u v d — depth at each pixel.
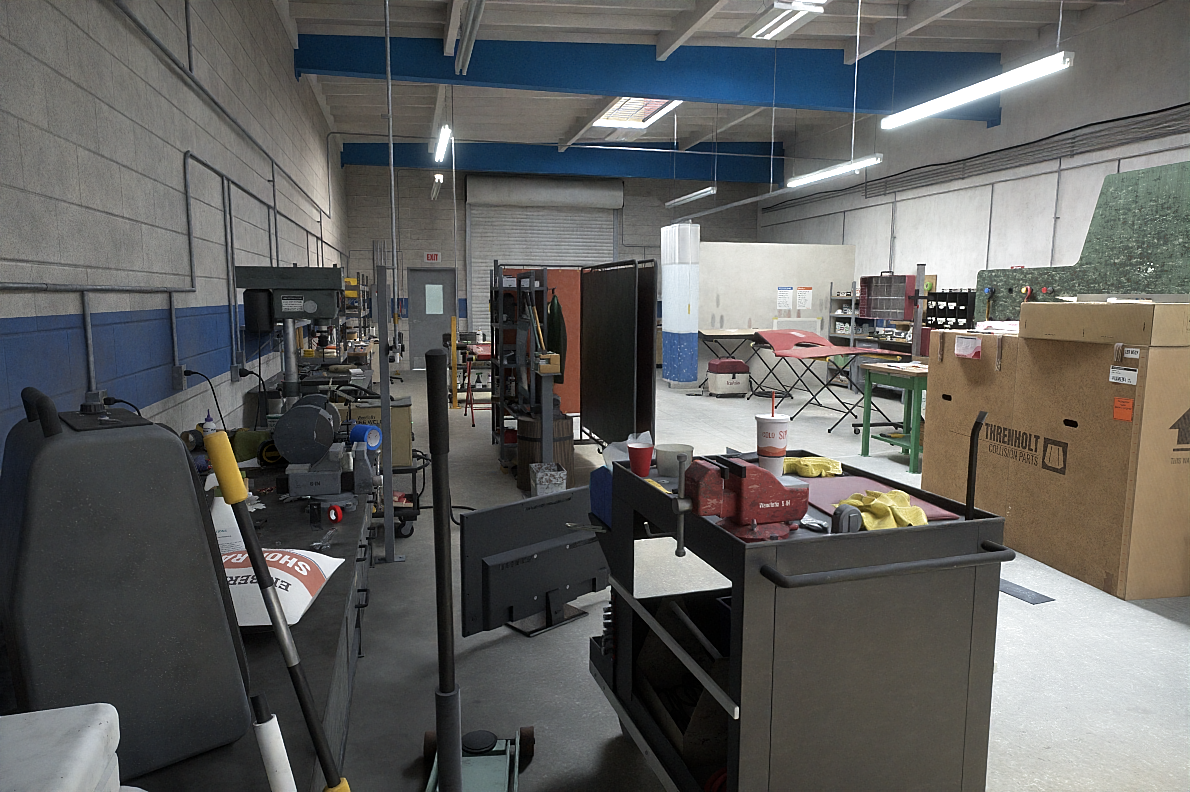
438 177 12.138
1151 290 5.111
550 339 7.328
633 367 5.687
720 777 2.015
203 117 4.313
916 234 11.955
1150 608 3.910
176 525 1.153
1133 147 8.414
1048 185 9.512
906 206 12.175
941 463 5.491
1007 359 4.812
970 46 10.025
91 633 1.094
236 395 4.933
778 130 14.615
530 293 5.538
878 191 12.761
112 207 2.926
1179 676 3.213
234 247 4.894
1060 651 3.424
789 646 1.688
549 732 2.757
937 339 5.513
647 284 5.740
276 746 0.968
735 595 1.671
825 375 13.735
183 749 1.192
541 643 3.458
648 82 9.084
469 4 5.701
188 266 3.923
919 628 1.794
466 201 15.284
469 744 2.514
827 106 9.643
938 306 11.227
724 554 1.714
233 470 1.170
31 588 1.042
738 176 15.817
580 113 12.495
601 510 2.591
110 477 1.090
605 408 6.565
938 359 5.500
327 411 3.418
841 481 2.241
